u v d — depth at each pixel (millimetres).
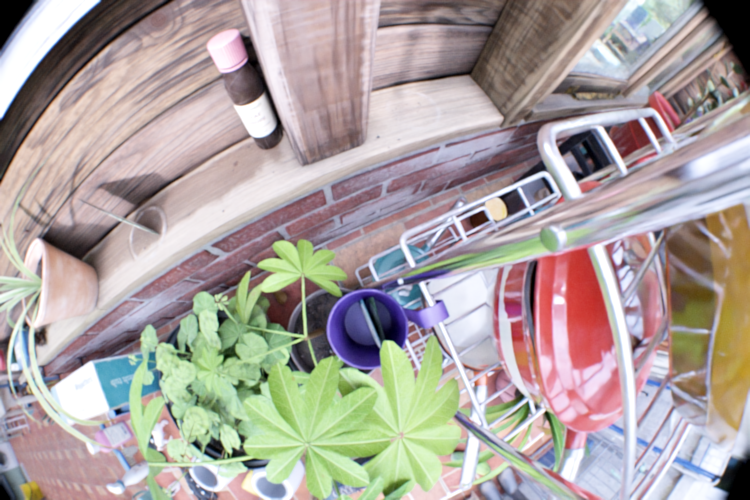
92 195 201
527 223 68
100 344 415
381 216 677
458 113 343
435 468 161
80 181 168
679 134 71
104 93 114
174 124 216
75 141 124
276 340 403
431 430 165
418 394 174
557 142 677
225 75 177
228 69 168
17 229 105
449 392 200
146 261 280
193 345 390
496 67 300
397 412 160
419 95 344
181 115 211
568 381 109
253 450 114
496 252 85
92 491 748
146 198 312
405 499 558
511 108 327
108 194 224
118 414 517
